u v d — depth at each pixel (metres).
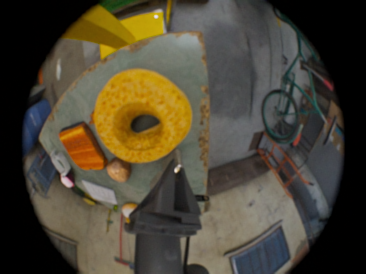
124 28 0.195
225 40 0.496
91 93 0.080
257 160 1.491
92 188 0.202
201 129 0.147
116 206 0.298
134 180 0.206
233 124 1.102
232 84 0.789
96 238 0.738
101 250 0.590
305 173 1.208
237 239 0.757
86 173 0.171
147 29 0.332
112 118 0.074
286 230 0.496
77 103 0.078
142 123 0.126
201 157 0.187
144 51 0.070
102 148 0.137
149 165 0.180
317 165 0.818
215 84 0.783
